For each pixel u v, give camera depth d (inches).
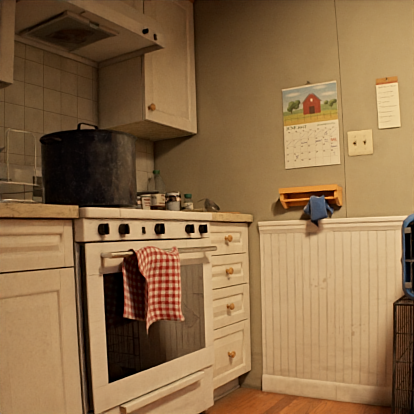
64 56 89.12
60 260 59.28
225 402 95.14
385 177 86.41
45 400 57.02
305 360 96.42
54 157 63.68
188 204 96.81
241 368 99.03
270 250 99.10
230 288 95.10
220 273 92.05
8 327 52.79
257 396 98.07
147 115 91.98
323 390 94.40
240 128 101.23
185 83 102.89
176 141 109.85
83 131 62.63
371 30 85.51
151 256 66.79
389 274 86.88
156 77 94.36
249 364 102.36
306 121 93.44
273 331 99.82
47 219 57.56
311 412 87.40
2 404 52.09
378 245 87.65
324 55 90.69
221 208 104.77
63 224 59.67
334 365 93.30
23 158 82.22
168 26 97.42
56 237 59.07
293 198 95.51
